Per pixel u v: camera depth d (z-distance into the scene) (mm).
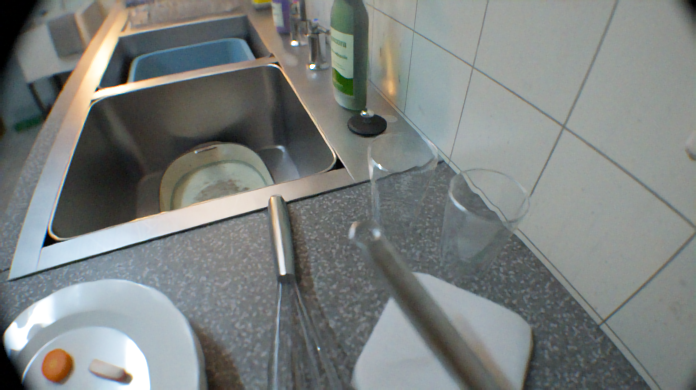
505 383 244
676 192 203
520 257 350
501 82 328
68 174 433
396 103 549
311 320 271
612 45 216
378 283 324
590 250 283
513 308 307
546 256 336
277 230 336
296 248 352
